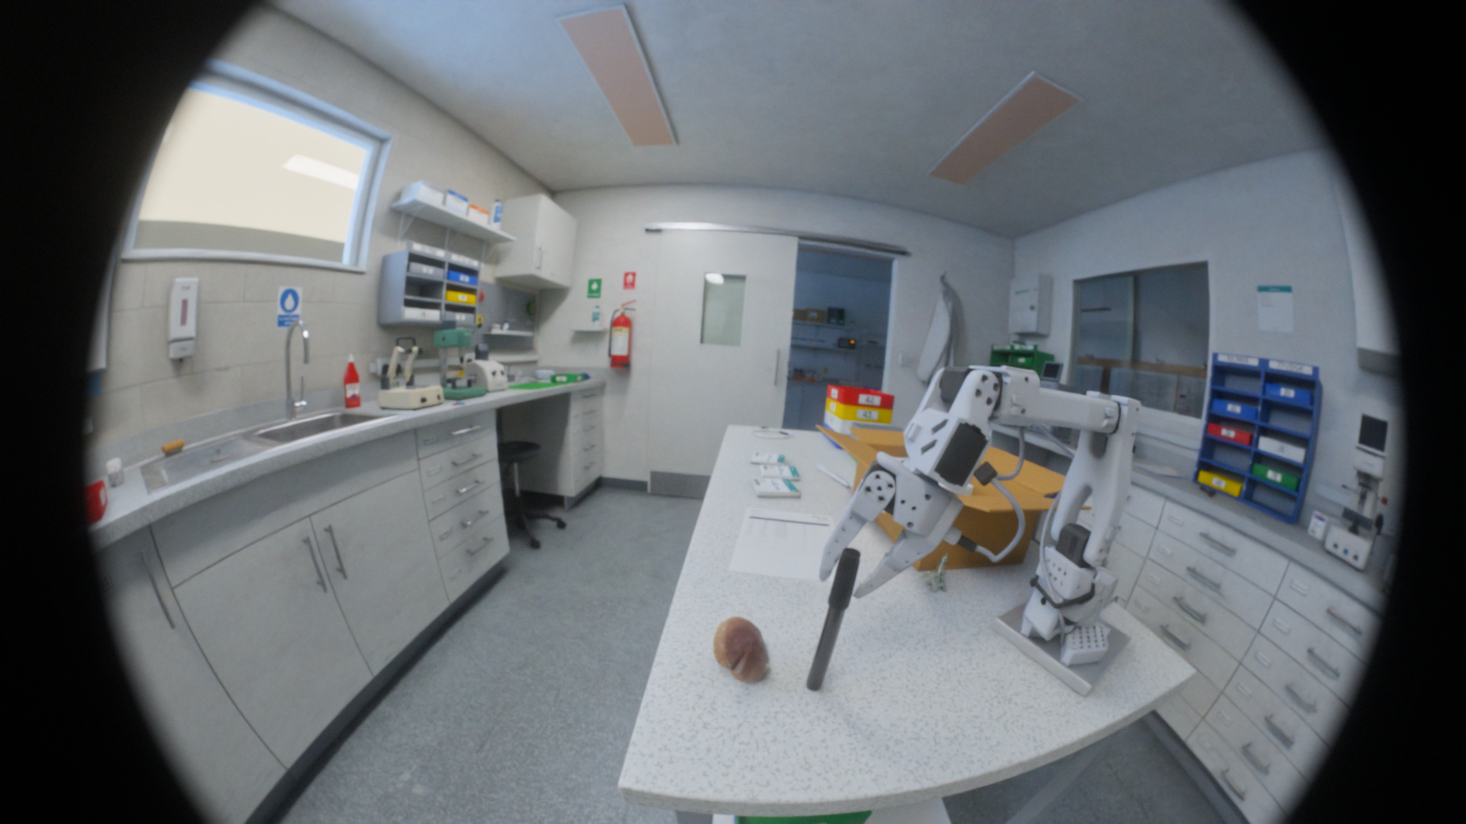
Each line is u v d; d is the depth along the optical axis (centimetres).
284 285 61.8
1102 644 23.0
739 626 28.1
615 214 251.9
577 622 139.7
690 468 290.9
